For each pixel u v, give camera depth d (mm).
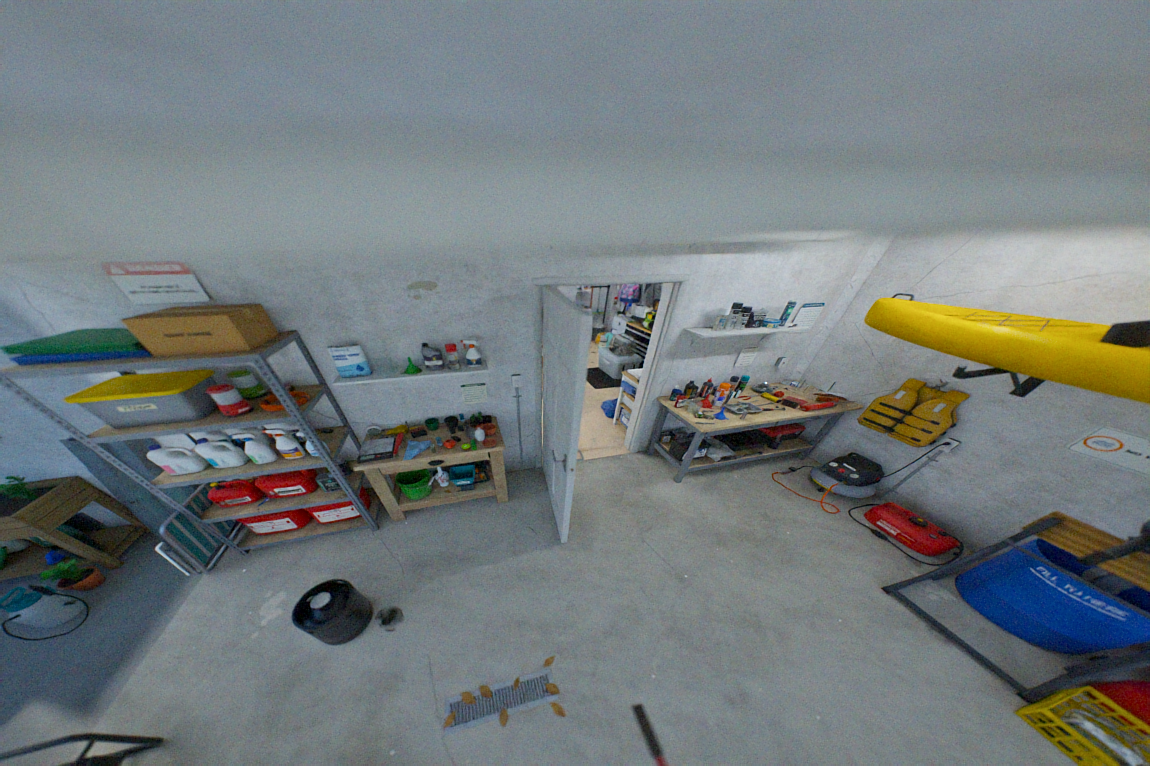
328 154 115
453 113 371
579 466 2953
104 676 1521
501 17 214
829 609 1797
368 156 118
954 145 493
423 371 1899
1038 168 193
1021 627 1635
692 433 2975
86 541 1956
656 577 1970
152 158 105
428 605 1819
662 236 169
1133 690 1341
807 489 2675
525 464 2876
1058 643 1566
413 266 1619
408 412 2197
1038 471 1826
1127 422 1551
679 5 203
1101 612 1409
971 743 1315
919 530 2128
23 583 1938
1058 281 1657
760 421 2324
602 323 6813
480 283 1752
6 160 98
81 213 108
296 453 1783
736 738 1329
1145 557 1281
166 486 1630
